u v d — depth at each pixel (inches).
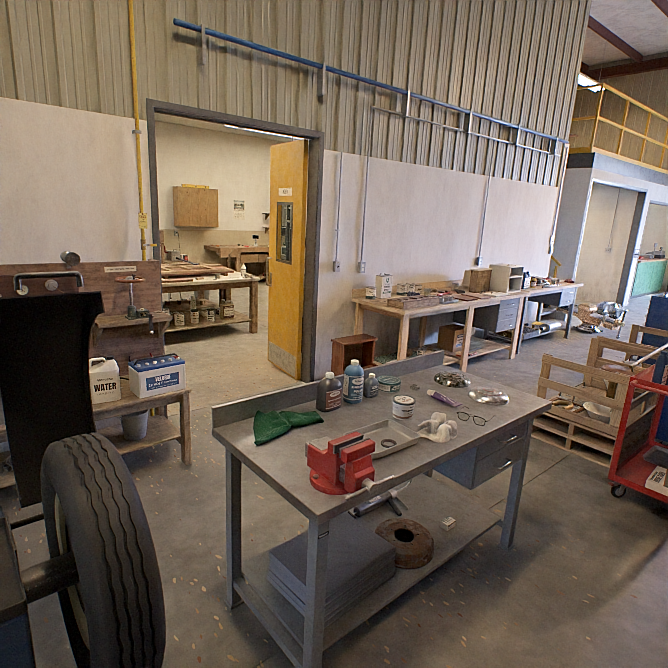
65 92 114.38
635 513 115.66
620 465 125.64
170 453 131.83
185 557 93.46
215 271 250.76
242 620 79.94
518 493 97.20
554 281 268.95
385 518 98.18
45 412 69.43
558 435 155.86
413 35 183.49
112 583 41.64
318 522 54.68
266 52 142.66
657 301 209.29
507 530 99.59
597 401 136.70
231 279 243.72
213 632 77.41
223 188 408.00
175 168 377.55
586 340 285.38
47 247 118.89
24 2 106.22
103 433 125.32
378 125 183.13
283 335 198.41
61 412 70.75
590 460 140.41
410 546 86.54
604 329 318.17
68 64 114.12
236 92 142.94
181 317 238.92
